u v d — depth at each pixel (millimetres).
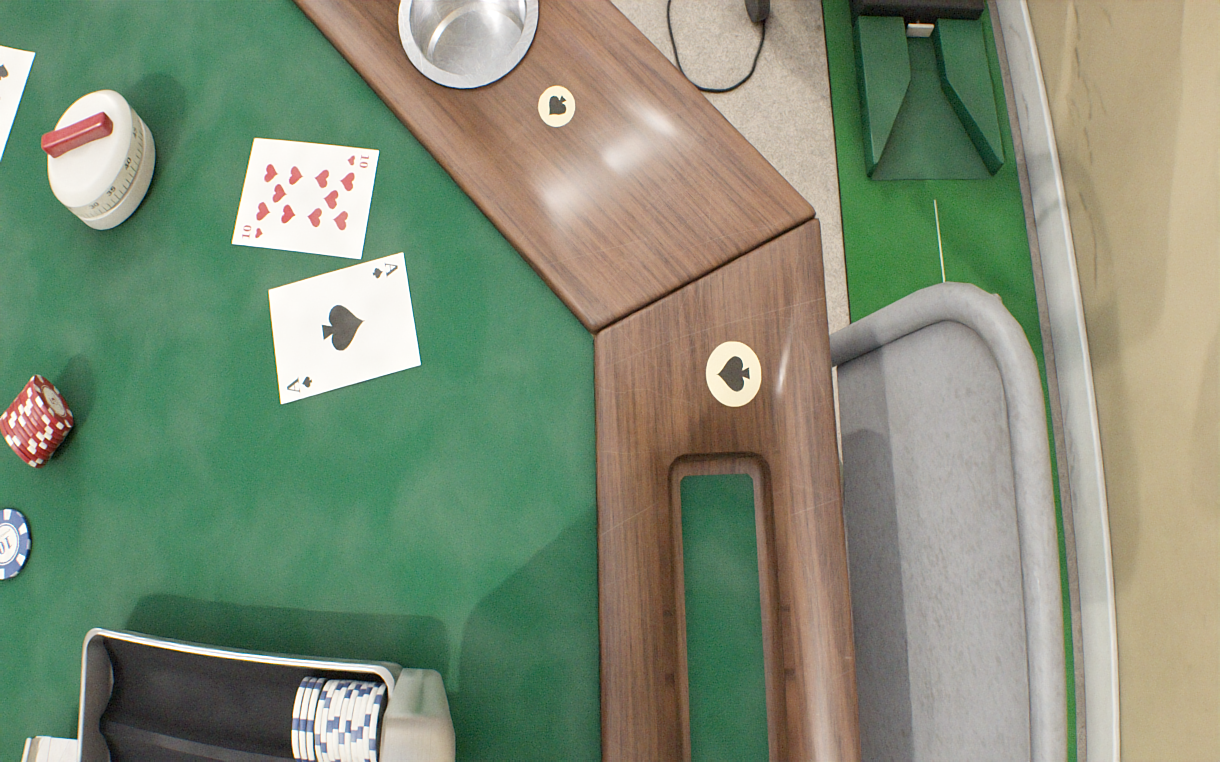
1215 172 853
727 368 471
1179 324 950
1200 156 879
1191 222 910
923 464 525
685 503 470
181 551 454
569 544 459
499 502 463
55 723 430
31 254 491
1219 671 855
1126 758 1048
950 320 508
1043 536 427
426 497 463
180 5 530
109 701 423
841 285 1295
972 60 1329
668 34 1383
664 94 506
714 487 472
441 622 449
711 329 476
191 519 458
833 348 600
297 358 478
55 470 462
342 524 459
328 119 511
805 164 1337
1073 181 1212
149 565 452
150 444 467
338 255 491
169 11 529
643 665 437
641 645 439
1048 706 410
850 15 1390
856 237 1306
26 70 519
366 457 467
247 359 478
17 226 495
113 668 429
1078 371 1200
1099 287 1153
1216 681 859
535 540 459
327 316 484
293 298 486
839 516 455
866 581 567
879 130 1299
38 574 448
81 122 443
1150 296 1018
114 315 483
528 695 442
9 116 512
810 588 446
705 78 1367
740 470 474
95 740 406
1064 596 1193
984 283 1293
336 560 455
